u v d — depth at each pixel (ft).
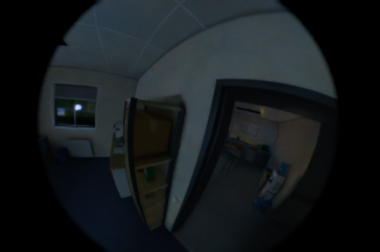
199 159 1.315
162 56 2.906
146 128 1.376
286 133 5.869
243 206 3.887
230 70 1.001
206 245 1.460
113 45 1.708
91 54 1.703
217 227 2.534
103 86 4.648
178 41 1.917
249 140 13.451
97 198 2.085
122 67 3.943
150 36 1.657
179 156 1.720
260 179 6.602
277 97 0.655
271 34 0.431
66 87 2.044
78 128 3.576
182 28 1.363
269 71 0.616
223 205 4.242
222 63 1.084
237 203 4.284
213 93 1.216
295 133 3.914
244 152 12.448
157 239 1.552
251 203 4.003
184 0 0.552
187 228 2.492
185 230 2.355
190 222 2.905
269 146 9.772
